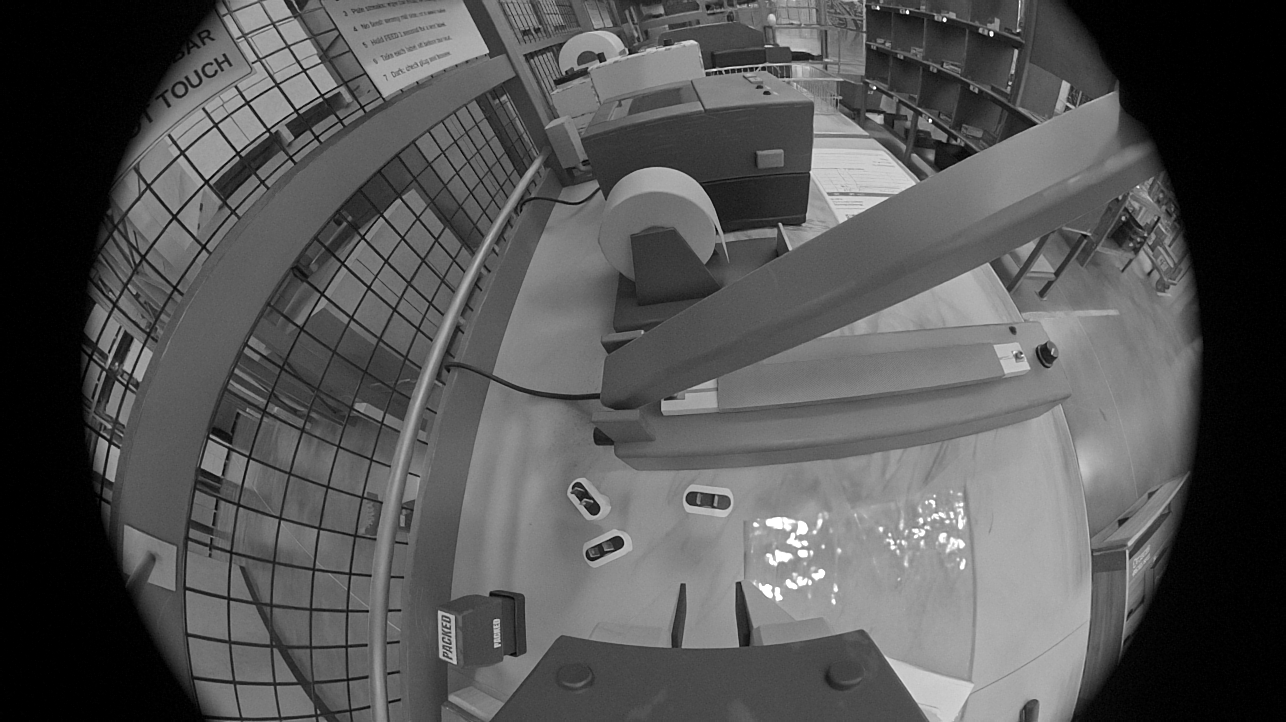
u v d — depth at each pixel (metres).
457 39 0.241
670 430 0.225
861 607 0.168
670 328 0.175
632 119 0.287
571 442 0.314
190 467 0.051
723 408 0.210
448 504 0.288
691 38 0.674
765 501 0.238
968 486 0.178
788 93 0.250
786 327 0.121
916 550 0.173
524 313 0.437
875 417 0.185
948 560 0.156
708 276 0.301
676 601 0.084
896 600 0.160
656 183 0.238
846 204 0.382
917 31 0.873
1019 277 0.849
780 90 0.260
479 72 0.303
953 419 0.162
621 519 0.263
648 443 0.225
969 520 0.164
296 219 0.128
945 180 0.074
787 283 0.124
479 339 0.373
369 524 0.762
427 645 0.200
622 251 0.292
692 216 0.252
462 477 0.317
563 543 0.263
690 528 0.244
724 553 0.226
